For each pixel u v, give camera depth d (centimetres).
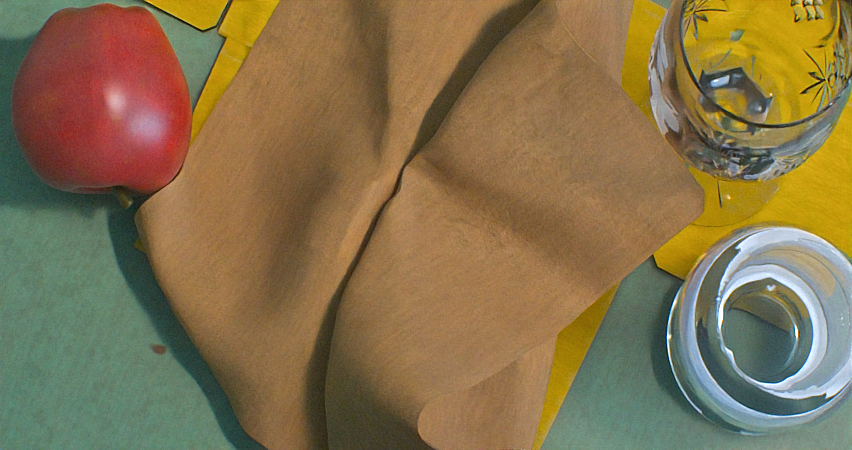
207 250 77.6
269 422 75.8
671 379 78.1
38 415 77.8
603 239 75.2
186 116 75.8
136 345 78.3
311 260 75.8
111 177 74.4
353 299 74.2
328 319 75.3
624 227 74.9
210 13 80.6
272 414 75.7
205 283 77.0
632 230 75.0
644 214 74.7
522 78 73.0
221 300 76.8
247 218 78.6
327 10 79.9
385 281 74.4
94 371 78.2
